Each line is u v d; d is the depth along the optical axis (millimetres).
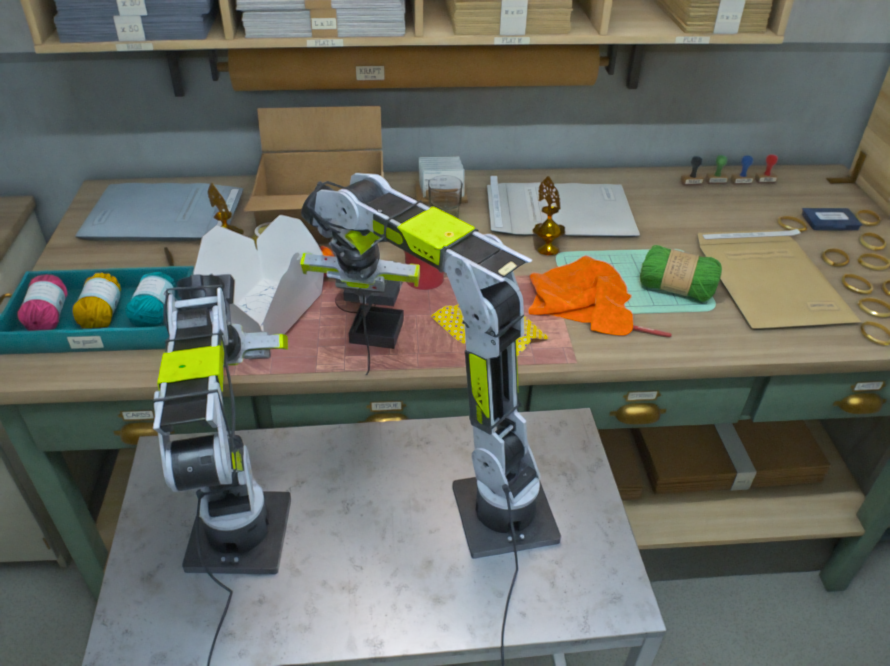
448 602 1095
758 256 1652
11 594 2011
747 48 1820
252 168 1941
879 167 1849
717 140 1976
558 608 1089
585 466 1290
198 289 1091
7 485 1813
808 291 1556
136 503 1219
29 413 1393
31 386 1346
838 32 1807
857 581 2072
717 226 1778
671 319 1512
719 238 1719
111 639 1043
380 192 1075
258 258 1570
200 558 1032
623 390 1457
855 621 1980
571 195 1835
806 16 1777
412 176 1940
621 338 1465
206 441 841
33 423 1411
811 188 1924
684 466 1932
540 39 1494
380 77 1643
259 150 1910
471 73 1651
